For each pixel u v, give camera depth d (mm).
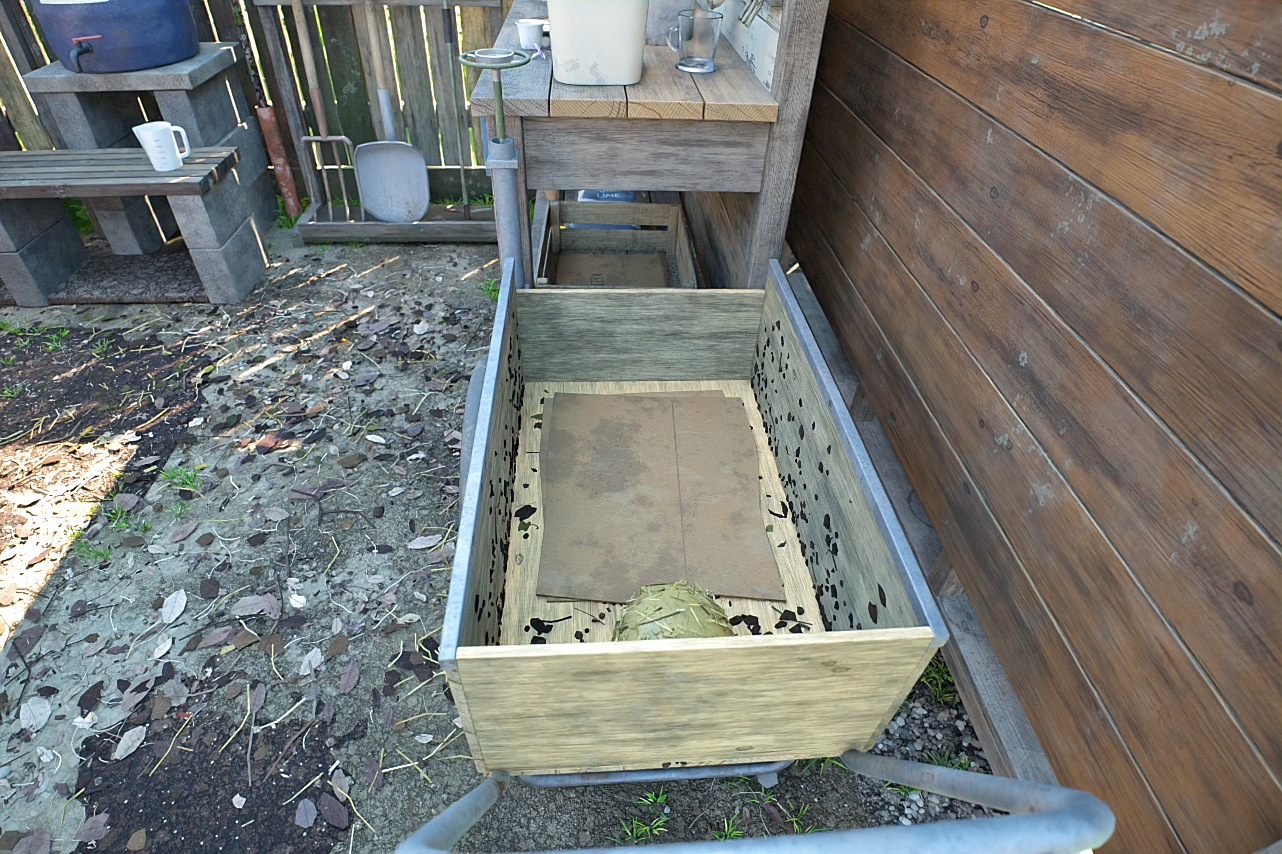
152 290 2080
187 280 2133
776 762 1078
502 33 1468
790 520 1095
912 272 1167
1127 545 697
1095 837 363
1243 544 564
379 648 1231
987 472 954
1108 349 721
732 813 1042
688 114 1129
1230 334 574
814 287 1675
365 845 985
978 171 958
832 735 778
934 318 1095
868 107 1328
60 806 991
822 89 1583
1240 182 559
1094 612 745
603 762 781
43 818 976
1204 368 602
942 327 1071
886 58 1241
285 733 1100
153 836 965
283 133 2480
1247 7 541
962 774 557
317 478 1545
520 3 1765
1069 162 772
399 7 2241
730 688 679
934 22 1063
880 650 650
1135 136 672
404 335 1985
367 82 2389
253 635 1228
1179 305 627
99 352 1870
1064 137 778
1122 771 700
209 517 1445
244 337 1960
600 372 1332
